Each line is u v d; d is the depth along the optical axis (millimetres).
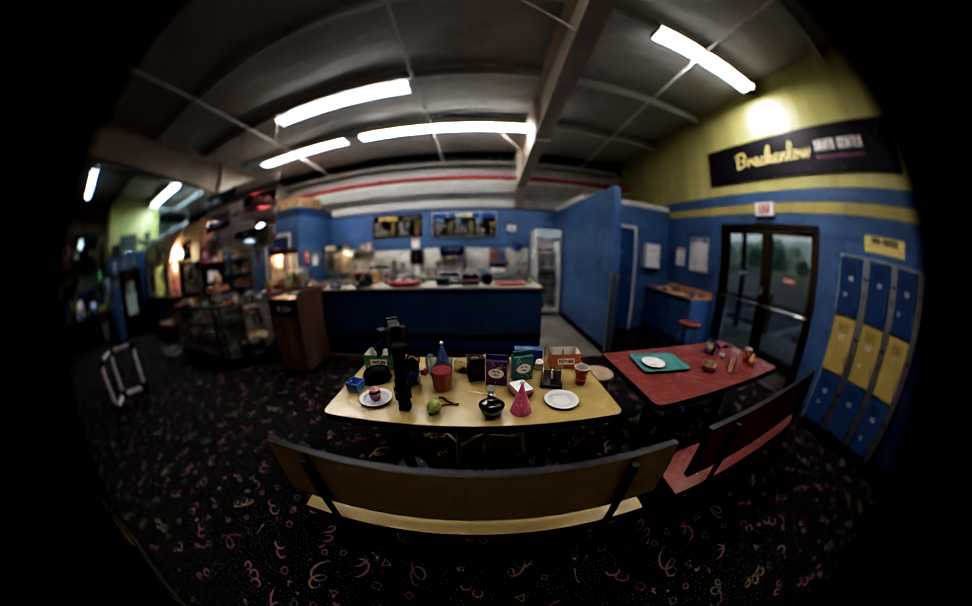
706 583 362
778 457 887
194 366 2066
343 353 3399
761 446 775
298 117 2586
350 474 615
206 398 1559
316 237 4978
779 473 744
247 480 932
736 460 776
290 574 462
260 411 1731
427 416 1074
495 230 5831
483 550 913
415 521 746
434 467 1540
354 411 1046
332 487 635
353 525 945
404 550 861
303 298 2572
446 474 622
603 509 777
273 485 1008
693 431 1622
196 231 2556
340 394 1171
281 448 596
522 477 627
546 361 1674
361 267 5910
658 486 1181
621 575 641
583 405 1148
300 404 2025
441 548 909
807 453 688
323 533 820
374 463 628
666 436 1657
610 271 3282
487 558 862
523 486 637
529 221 5855
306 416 1866
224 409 1538
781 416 738
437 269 6013
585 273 4190
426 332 3334
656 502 1058
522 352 1418
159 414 874
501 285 3366
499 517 677
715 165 2617
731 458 807
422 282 3645
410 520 747
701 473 803
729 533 585
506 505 659
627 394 2404
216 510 544
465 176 5255
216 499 620
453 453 1698
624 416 2040
